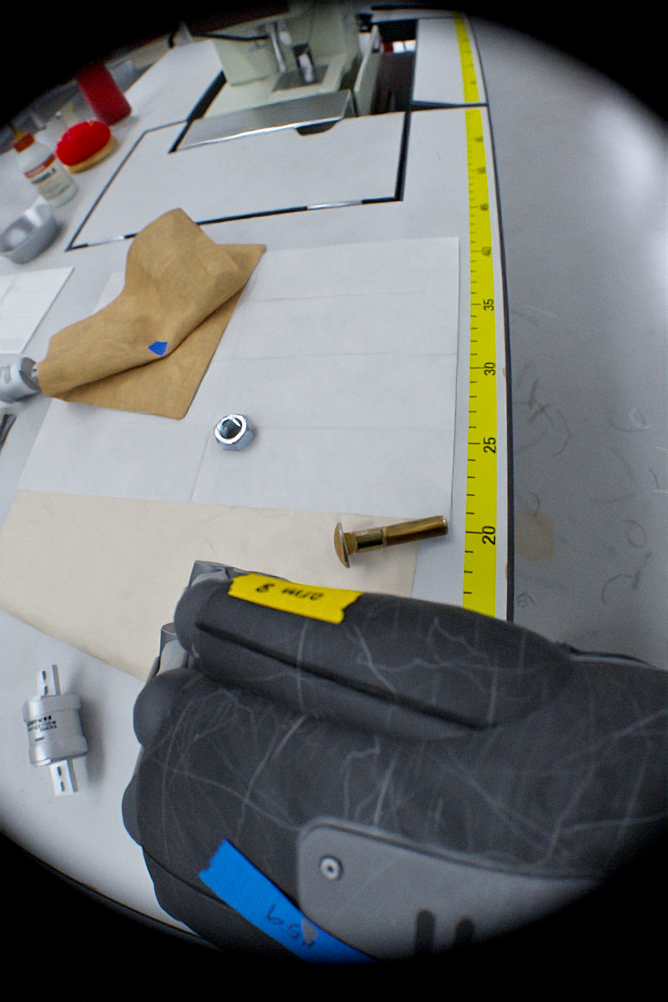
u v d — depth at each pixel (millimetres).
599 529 917
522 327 1161
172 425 275
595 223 1258
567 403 1047
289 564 222
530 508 969
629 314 1106
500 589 197
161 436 273
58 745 185
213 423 268
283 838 54
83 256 387
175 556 238
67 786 184
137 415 285
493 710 52
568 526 935
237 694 69
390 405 246
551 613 875
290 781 56
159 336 303
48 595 246
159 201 395
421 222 302
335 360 267
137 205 403
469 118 347
